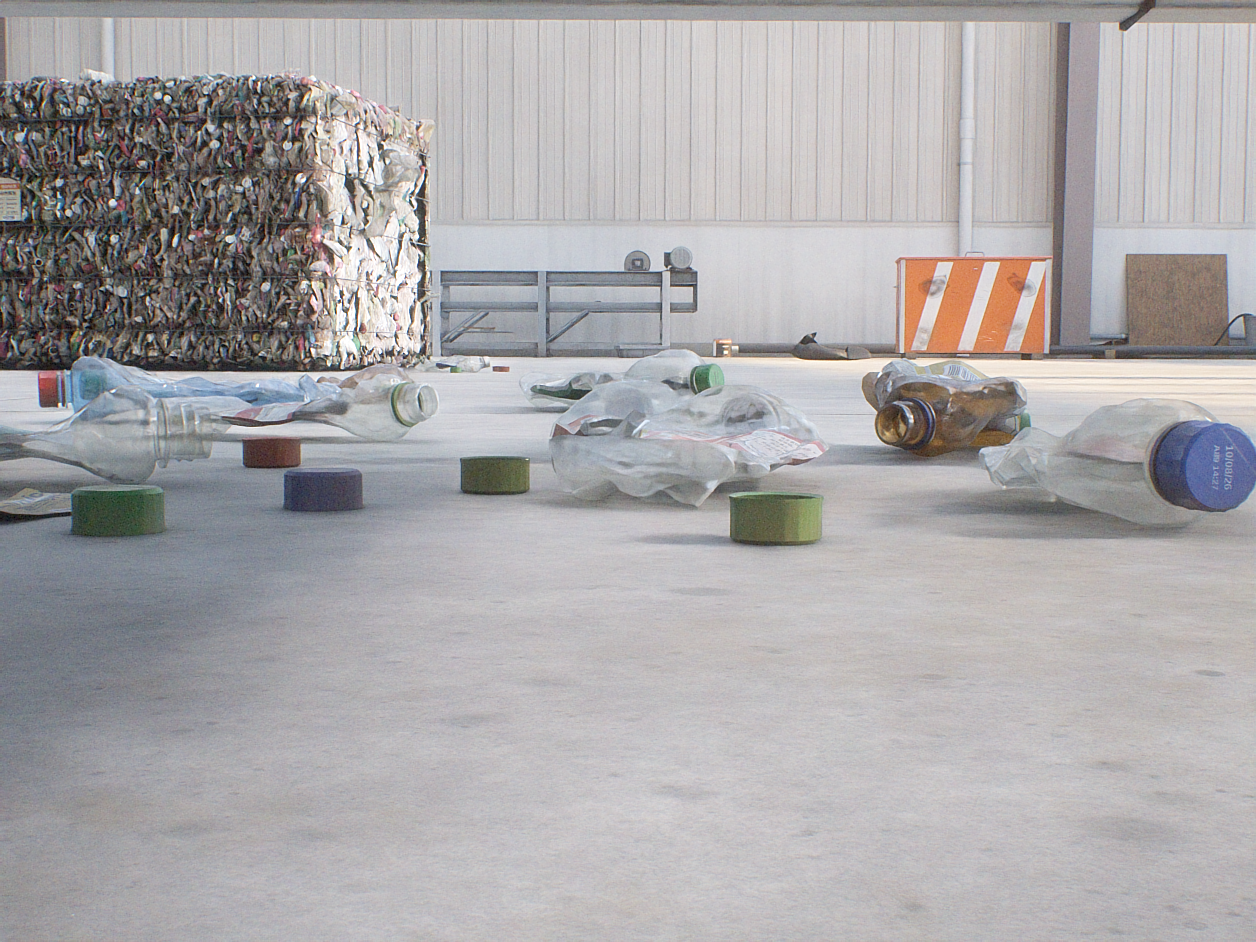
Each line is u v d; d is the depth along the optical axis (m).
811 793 0.250
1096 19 1.007
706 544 0.570
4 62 15.066
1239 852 0.221
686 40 15.129
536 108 15.162
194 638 0.382
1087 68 14.727
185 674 0.340
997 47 15.136
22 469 0.910
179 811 0.239
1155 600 0.445
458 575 0.490
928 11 0.985
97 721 0.297
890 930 0.191
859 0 0.970
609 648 0.371
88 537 0.584
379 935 0.189
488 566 0.510
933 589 0.465
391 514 0.670
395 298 5.506
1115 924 0.193
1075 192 14.843
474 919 0.194
